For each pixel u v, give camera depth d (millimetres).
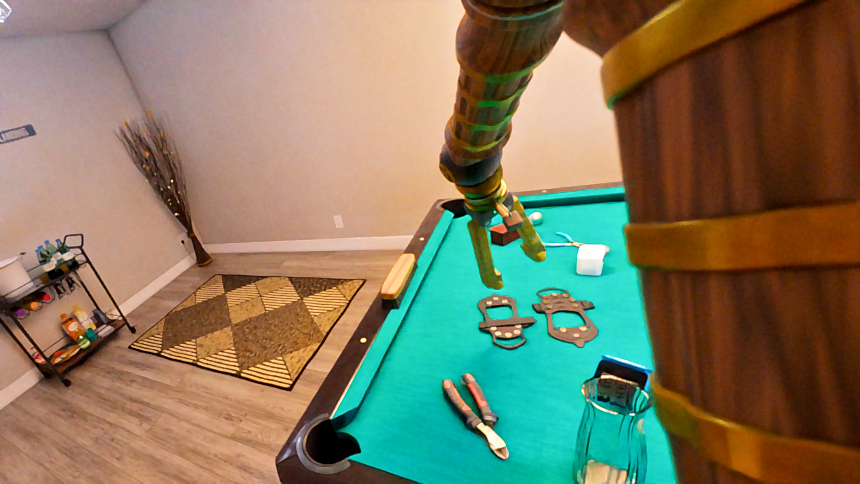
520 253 1202
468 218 1522
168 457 1911
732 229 101
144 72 3462
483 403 756
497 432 720
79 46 3228
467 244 1350
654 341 134
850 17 83
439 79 2295
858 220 87
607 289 955
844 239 89
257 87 2953
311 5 2439
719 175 102
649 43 111
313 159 3045
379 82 2478
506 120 458
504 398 778
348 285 2812
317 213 3316
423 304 1130
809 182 92
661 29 107
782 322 99
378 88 2501
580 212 1304
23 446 2356
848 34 84
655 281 129
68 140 3170
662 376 134
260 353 2419
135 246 3695
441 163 628
